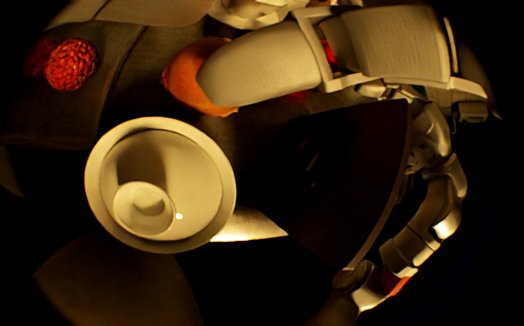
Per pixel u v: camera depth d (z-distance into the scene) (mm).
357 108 105
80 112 82
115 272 76
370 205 56
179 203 70
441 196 71
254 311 1026
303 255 1570
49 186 69
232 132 154
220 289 1190
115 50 82
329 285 1336
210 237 89
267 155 172
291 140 164
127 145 64
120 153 61
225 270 1173
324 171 92
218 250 1127
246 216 172
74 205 88
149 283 90
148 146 66
